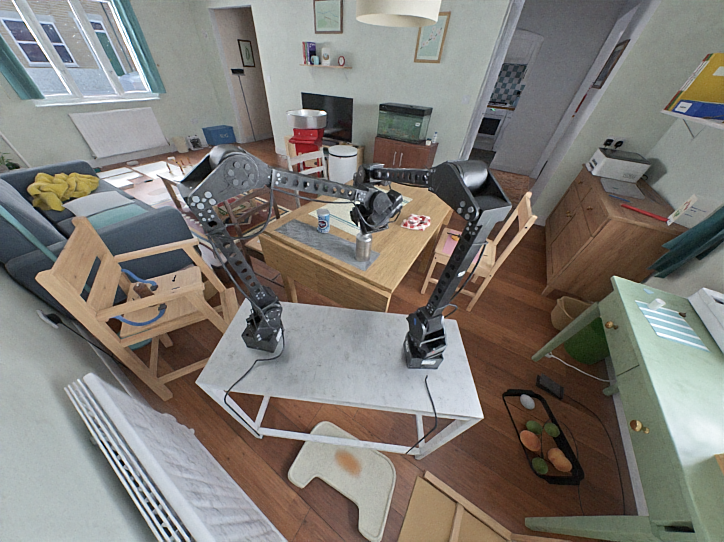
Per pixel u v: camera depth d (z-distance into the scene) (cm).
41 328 94.6
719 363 75.8
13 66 273.4
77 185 202.6
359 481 102.1
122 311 83.4
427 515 96.9
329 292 115.9
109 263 98.9
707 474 53.7
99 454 56.5
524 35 452.0
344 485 100.3
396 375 68.8
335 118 342.8
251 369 68.1
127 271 107.3
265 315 63.3
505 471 109.4
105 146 367.0
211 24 387.5
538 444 112.2
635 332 83.8
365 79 309.4
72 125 336.0
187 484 55.2
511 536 91.3
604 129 221.6
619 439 121.1
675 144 184.5
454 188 40.4
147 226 152.9
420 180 52.3
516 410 129.7
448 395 65.2
